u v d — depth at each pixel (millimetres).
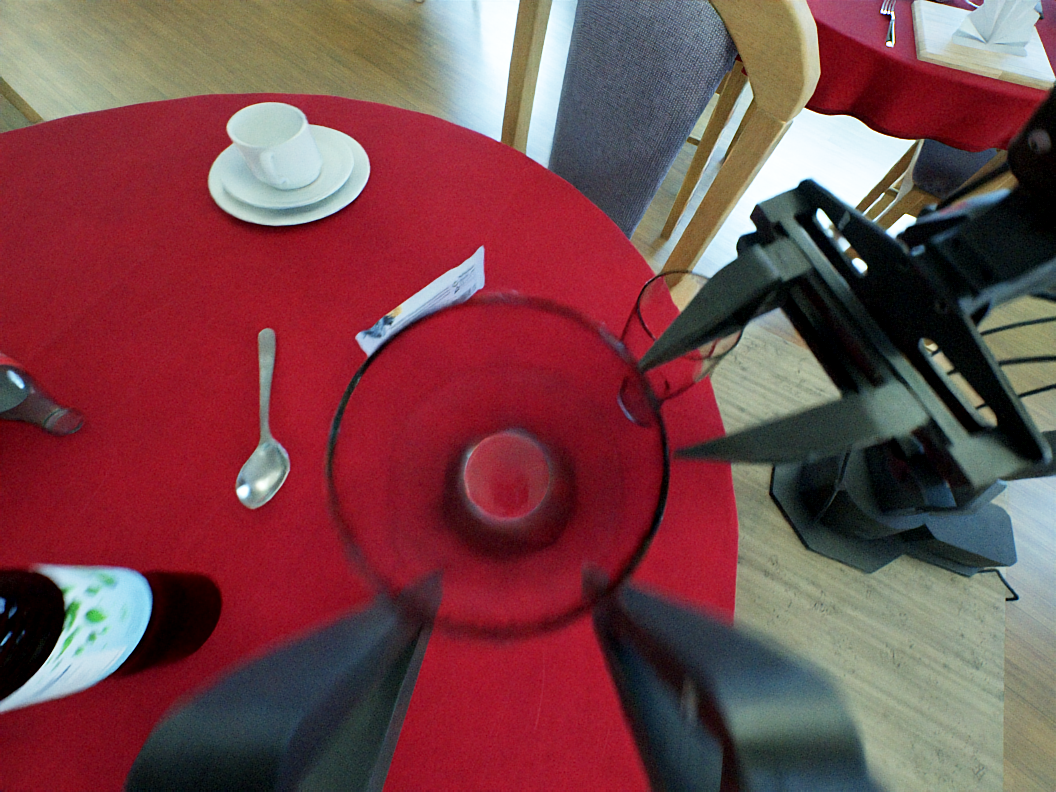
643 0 492
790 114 458
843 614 529
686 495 379
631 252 509
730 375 677
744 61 463
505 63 2048
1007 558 522
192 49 1899
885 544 564
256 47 1945
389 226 499
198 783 52
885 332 183
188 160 523
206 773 52
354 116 586
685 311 191
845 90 845
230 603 316
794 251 187
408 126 586
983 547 526
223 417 380
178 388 389
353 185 511
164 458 360
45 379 383
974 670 512
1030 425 144
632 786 286
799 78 439
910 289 165
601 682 311
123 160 514
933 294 157
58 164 503
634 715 93
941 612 539
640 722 90
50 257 443
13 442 357
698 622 84
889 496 501
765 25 437
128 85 1751
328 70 1910
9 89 1513
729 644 74
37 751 273
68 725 279
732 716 58
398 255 480
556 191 549
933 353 423
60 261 442
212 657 301
